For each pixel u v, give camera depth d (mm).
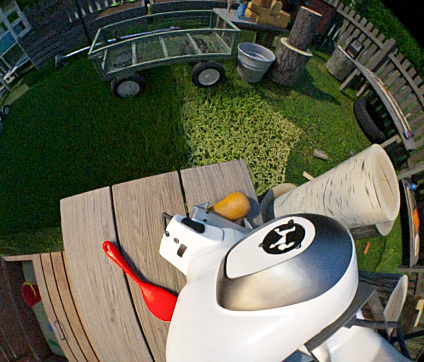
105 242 354
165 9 1048
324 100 1203
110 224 380
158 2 1022
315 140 1095
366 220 192
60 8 666
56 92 1025
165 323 337
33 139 932
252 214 388
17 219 869
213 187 399
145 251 370
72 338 562
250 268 101
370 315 134
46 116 1005
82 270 357
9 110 1058
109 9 1050
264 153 1024
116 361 305
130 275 340
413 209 705
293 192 425
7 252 810
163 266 365
